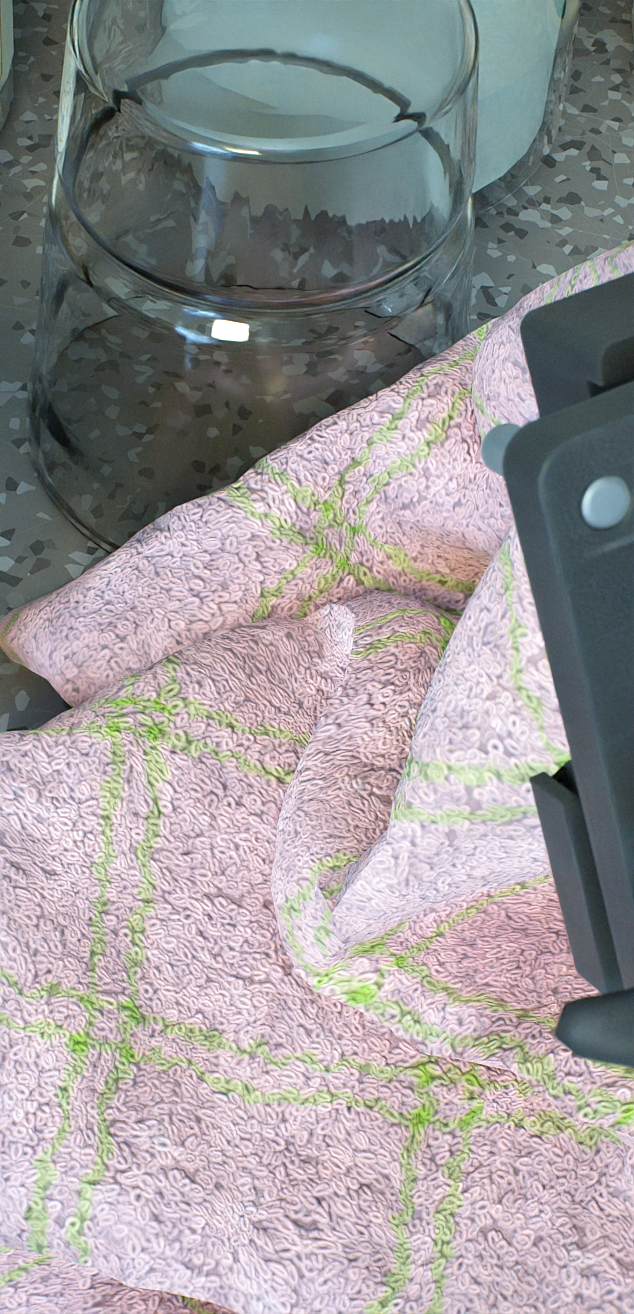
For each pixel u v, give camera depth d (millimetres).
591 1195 363
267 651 408
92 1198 360
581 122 531
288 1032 382
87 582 423
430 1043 374
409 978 377
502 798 346
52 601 426
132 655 414
